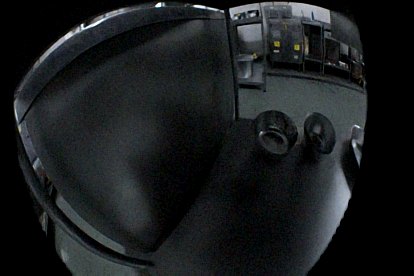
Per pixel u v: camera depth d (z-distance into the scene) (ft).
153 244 0.995
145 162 0.985
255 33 7.523
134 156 0.888
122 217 0.708
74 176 0.391
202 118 1.763
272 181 1.126
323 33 1.989
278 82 4.501
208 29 1.758
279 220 0.642
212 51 1.898
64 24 0.229
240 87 5.397
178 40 1.238
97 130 0.615
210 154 2.119
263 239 0.586
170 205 1.287
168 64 1.154
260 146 1.394
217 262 0.595
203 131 1.819
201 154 1.832
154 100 1.049
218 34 2.079
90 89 0.561
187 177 1.560
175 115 1.289
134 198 0.857
